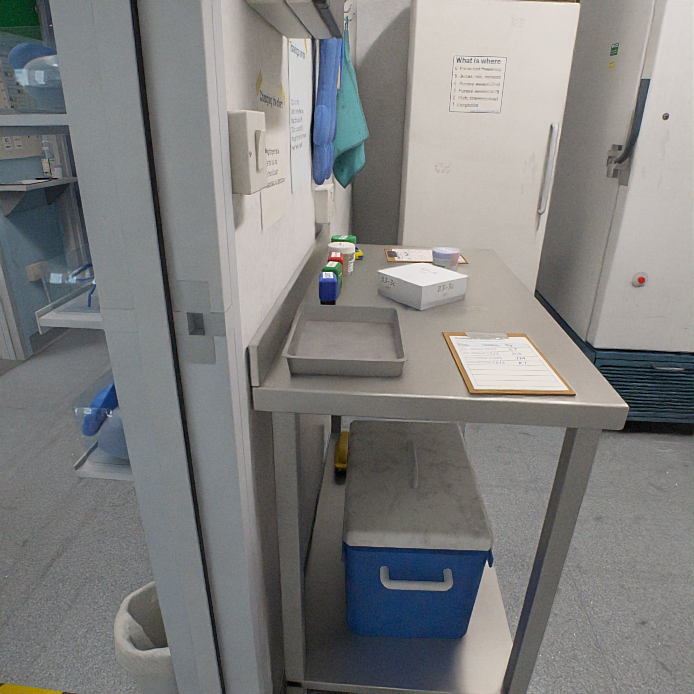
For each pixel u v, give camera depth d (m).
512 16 1.839
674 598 1.407
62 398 2.399
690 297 1.911
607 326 1.984
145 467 0.619
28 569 1.463
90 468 0.759
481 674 0.960
